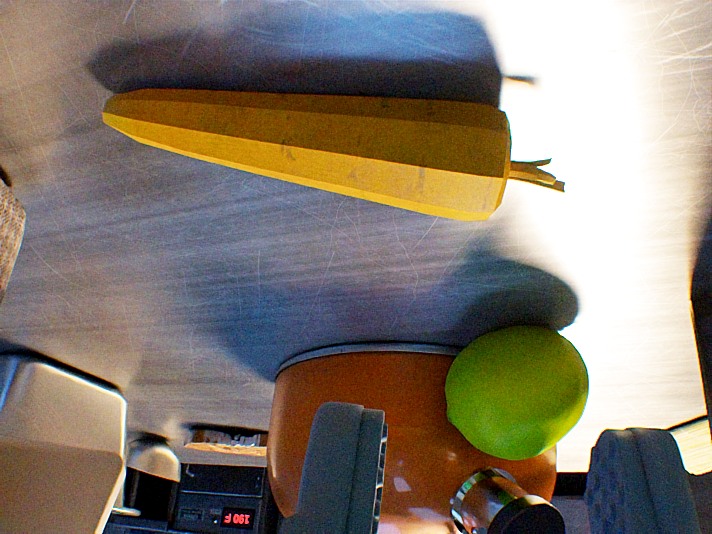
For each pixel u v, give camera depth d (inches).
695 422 18.22
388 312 13.04
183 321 14.68
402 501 13.27
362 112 6.90
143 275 12.56
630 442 3.68
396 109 6.94
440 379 13.95
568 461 25.22
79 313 14.93
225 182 9.29
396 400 13.80
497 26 6.23
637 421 18.98
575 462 25.32
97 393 19.82
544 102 7.14
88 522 9.41
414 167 6.74
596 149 7.78
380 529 13.65
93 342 16.87
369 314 13.23
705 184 8.14
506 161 6.71
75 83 7.57
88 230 11.05
